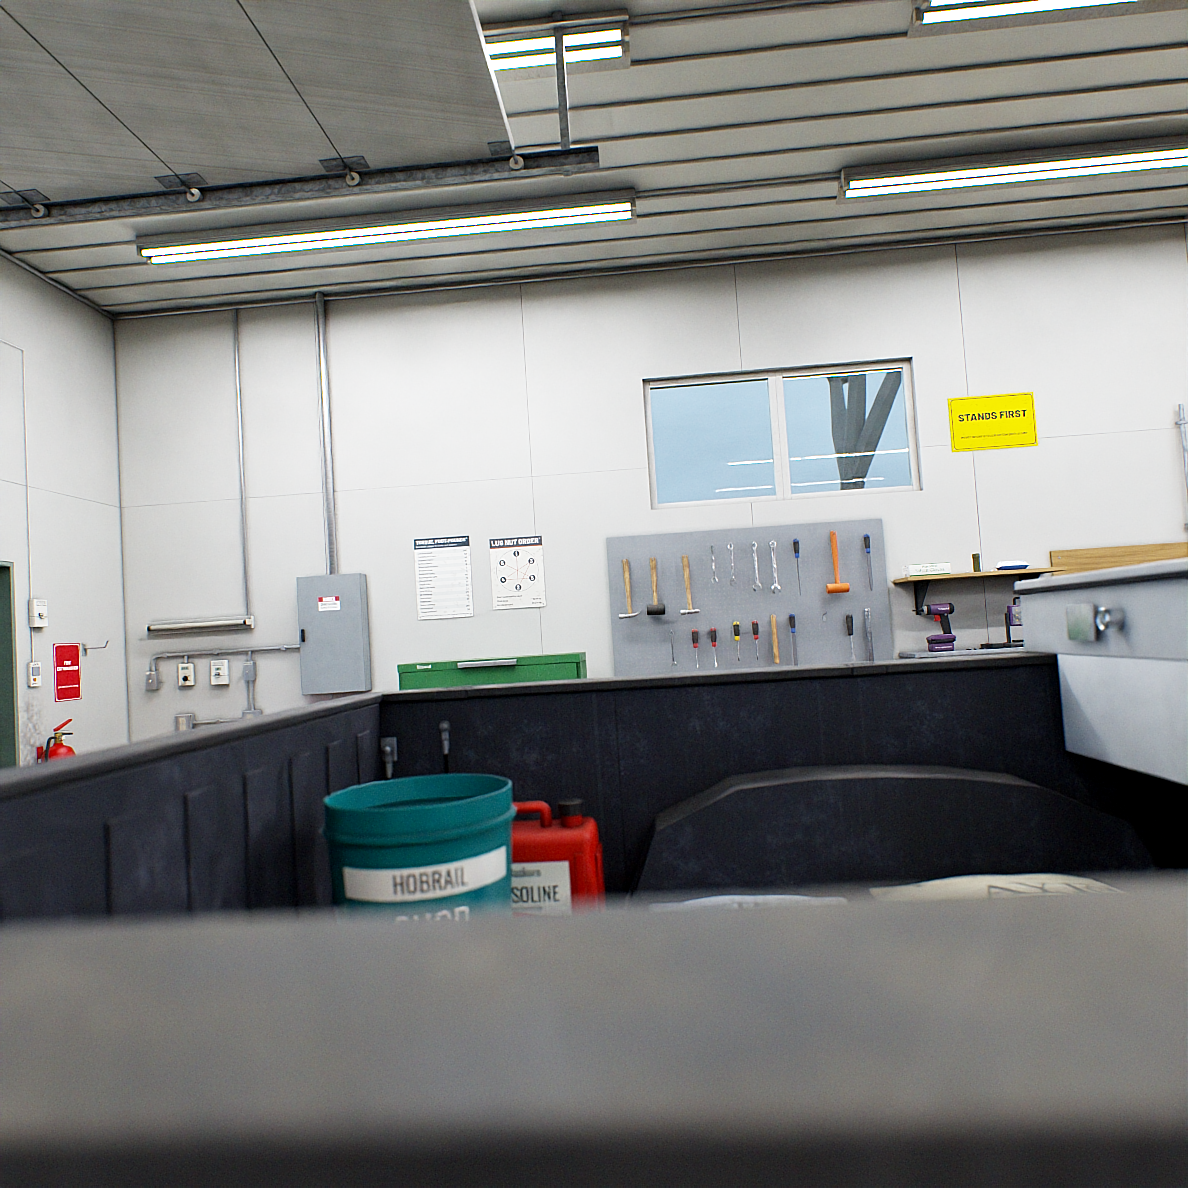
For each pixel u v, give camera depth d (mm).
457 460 4852
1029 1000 214
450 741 1863
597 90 3249
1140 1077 176
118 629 4887
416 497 4859
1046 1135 165
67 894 854
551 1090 186
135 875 958
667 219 4302
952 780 1641
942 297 4700
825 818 1655
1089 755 1651
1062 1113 166
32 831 812
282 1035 221
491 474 4835
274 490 4920
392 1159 174
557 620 4773
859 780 1653
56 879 840
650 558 4685
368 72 2324
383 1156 174
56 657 4361
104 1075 205
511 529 4813
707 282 4795
